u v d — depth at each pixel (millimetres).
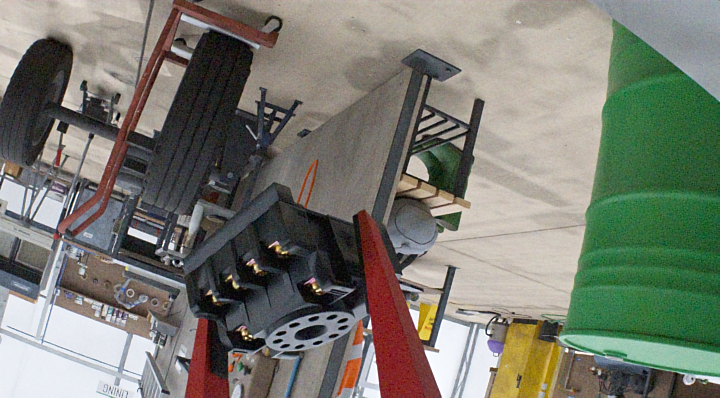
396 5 1868
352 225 175
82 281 8055
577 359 7639
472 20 1822
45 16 2650
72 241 7450
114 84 3423
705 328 994
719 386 5384
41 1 2484
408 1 1826
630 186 1208
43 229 7255
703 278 1026
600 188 1326
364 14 1976
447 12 1821
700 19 179
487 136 2664
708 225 1053
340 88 2628
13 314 7919
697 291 1021
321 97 2786
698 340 992
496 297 7131
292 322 158
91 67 3230
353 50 2251
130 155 3028
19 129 2671
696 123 1129
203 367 162
